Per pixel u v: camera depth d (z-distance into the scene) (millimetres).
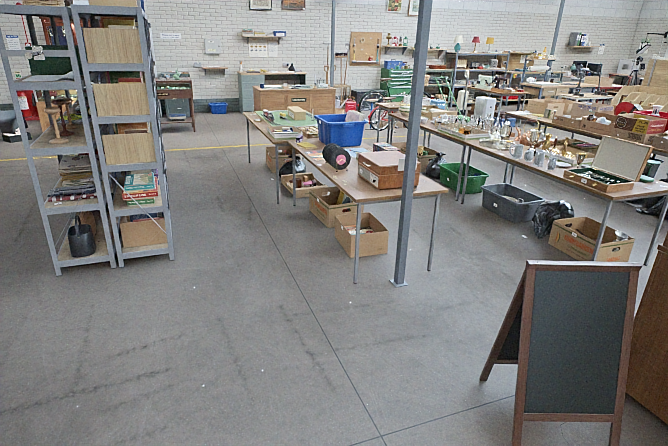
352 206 4394
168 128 8475
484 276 3577
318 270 3600
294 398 2343
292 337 2807
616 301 1971
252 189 5376
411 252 3937
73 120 3971
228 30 9721
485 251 3992
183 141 7543
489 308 3160
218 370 2520
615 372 2015
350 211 4407
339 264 3701
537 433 2175
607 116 5652
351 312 3073
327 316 3023
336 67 10874
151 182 3529
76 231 3377
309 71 10679
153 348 2678
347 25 10580
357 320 2989
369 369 2558
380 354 2680
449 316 3058
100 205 3329
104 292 3225
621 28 13495
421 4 2673
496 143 4524
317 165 3840
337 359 2629
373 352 2695
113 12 2907
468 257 3876
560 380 2017
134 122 3199
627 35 13679
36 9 2763
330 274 3545
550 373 2012
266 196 5163
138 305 3086
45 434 2099
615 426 2044
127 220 3983
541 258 3893
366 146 4523
